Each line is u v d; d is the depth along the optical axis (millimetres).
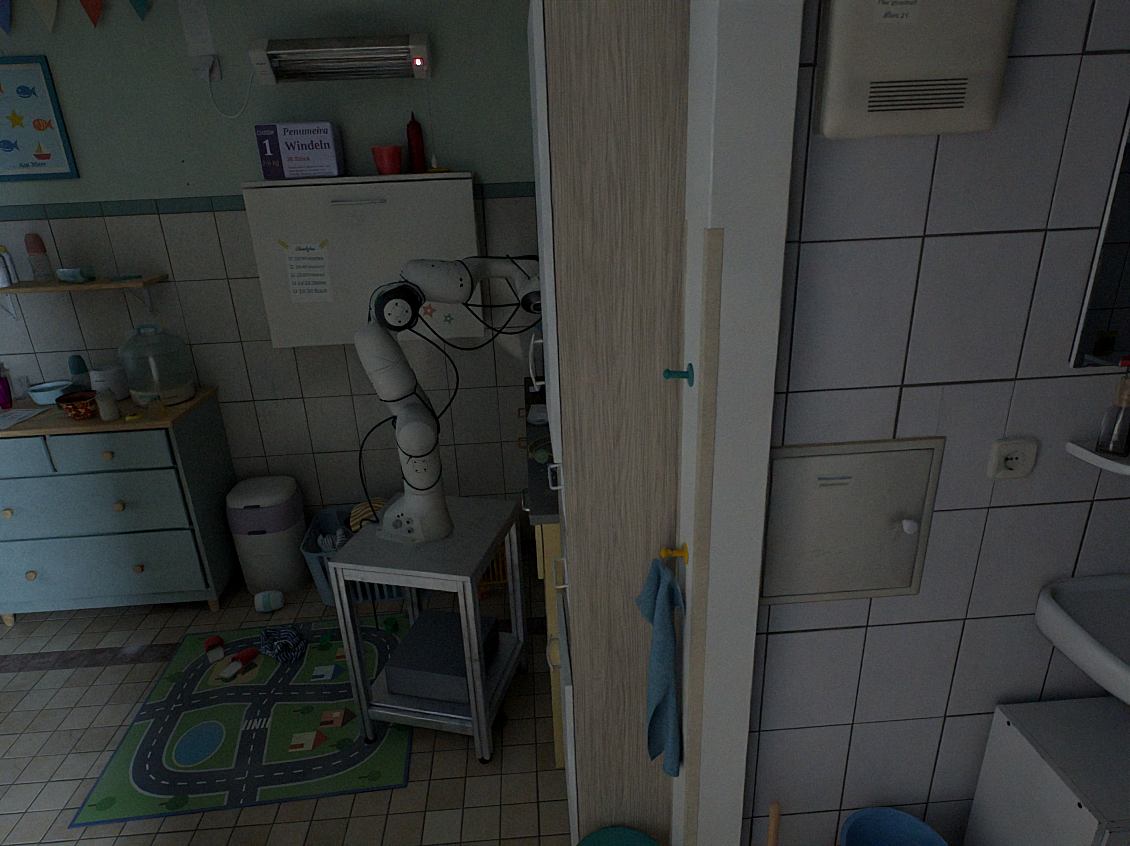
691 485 1193
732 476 1134
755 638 1257
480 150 2604
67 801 1995
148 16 2388
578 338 1205
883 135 1008
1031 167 1087
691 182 1069
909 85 979
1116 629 1264
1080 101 1056
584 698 1492
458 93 2530
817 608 1369
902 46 961
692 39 1014
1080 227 1127
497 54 2492
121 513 2594
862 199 1090
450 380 2920
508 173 2639
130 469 2556
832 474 1256
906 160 1072
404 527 1992
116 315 2743
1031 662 1452
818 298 1143
